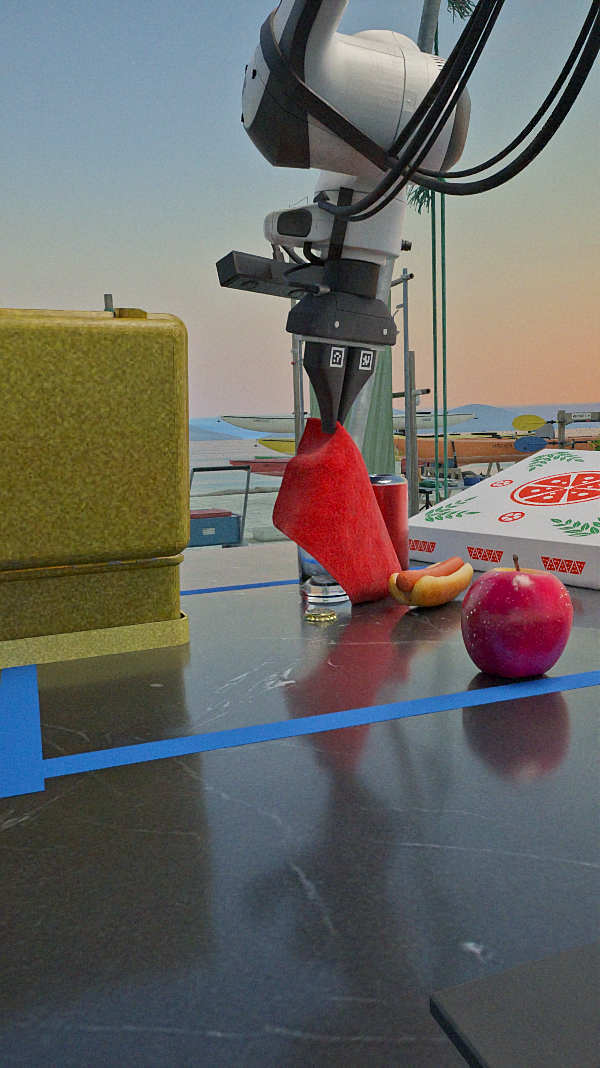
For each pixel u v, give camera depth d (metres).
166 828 0.344
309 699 0.506
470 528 0.963
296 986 0.242
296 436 5.819
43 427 0.555
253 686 0.536
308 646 0.634
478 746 0.422
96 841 0.335
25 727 0.472
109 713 0.492
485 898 0.285
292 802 0.364
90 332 0.551
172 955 0.259
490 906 0.280
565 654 0.588
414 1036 0.221
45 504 0.569
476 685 0.523
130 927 0.275
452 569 0.793
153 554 0.615
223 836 0.335
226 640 0.661
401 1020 0.227
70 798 0.376
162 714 0.487
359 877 0.301
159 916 0.280
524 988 0.201
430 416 14.199
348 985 0.242
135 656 0.621
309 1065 0.212
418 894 0.288
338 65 0.583
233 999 0.238
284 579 0.937
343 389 0.783
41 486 0.565
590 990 0.199
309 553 0.746
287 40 0.561
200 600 0.830
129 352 0.565
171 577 0.649
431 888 0.292
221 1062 0.214
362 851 0.319
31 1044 0.223
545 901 0.282
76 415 0.562
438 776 0.387
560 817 0.342
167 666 0.591
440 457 9.877
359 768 0.399
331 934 0.267
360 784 0.381
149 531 0.605
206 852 0.323
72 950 0.263
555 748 0.416
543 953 0.254
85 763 0.416
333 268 0.738
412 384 4.303
